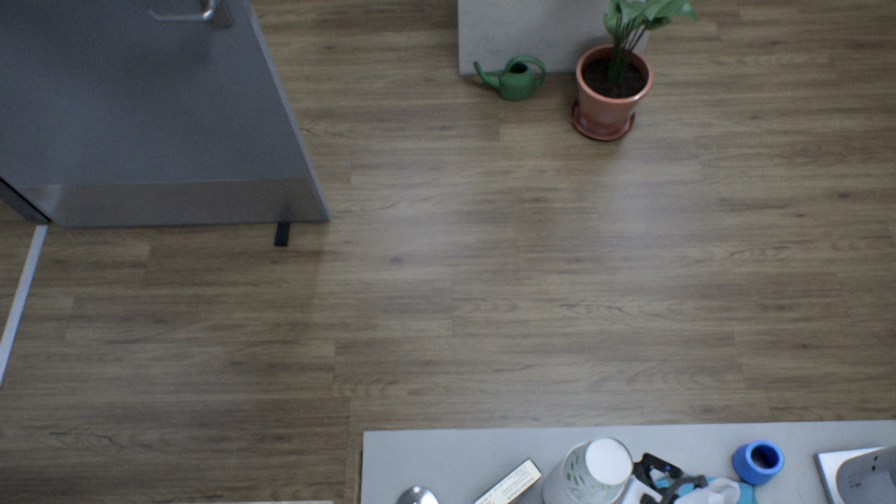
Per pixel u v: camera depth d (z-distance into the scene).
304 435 1.962
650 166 2.356
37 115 1.742
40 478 1.929
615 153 2.386
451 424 1.963
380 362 2.057
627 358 2.039
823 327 2.065
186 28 1.474
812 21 2.647
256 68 1.593
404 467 1.046
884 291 2.113
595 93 2.256
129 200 2.136
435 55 2.626
